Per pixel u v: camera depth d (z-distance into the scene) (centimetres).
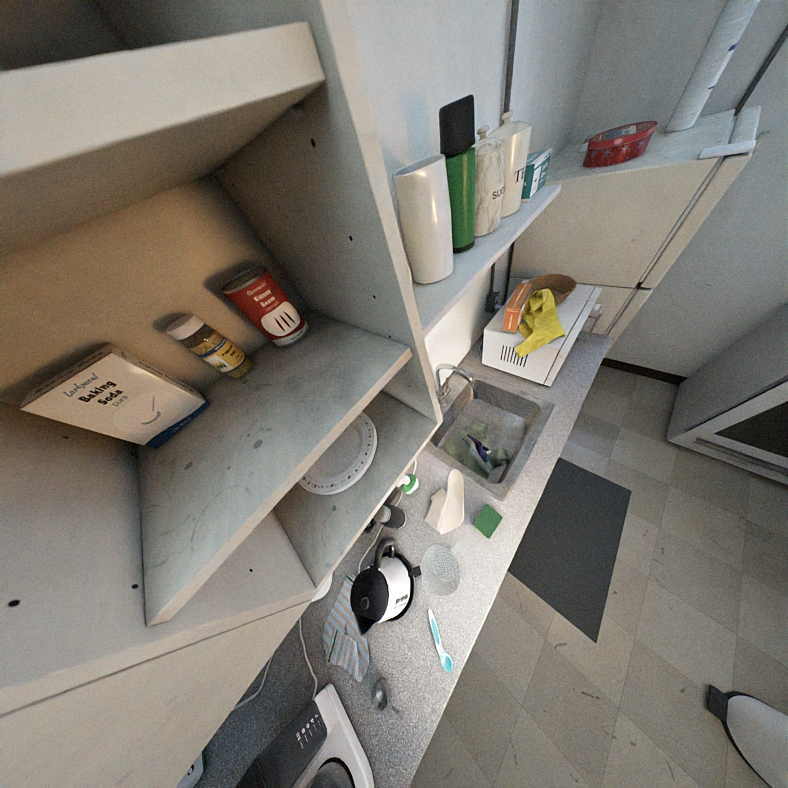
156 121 8.7
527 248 108.2
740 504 122.7
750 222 101.0
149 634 16.8
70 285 23.7
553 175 89.0
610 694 98.7
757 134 86.5
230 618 22.1
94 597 16.4
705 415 123.9
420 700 58.5
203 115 9.5
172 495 24.3
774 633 96.8
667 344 154.5
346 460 44.8
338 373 29.3
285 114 15.3
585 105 105.9
